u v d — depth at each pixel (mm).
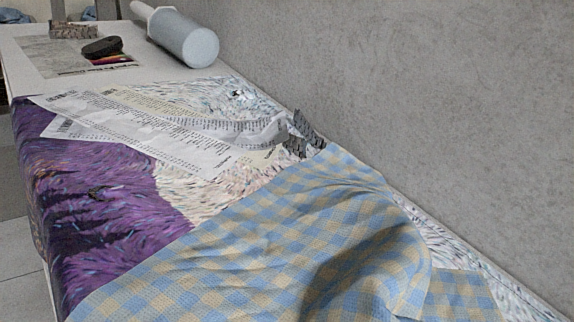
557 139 275
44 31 650
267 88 554
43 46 594
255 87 567
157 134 422
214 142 423
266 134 442
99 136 406
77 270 263
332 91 450
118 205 323
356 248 293
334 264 286
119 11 923
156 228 309
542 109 279
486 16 298
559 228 284
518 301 294
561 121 271
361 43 403
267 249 301
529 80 282
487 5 296
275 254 296
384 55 383
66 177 342
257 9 539
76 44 618
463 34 316
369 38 393
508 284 307
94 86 503
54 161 358
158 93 508
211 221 322
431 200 370
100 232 296
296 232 317
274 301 264
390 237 272
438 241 340
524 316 282
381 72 389
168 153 396
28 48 580
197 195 349
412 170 381
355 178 398
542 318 283
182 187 355
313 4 449
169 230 309
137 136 414
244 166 396
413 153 377
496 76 301
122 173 361
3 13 1708
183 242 299
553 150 278
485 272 315
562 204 280
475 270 316
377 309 203
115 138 405
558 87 268
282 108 521
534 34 274
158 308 244
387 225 293
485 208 328
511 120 298
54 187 327
